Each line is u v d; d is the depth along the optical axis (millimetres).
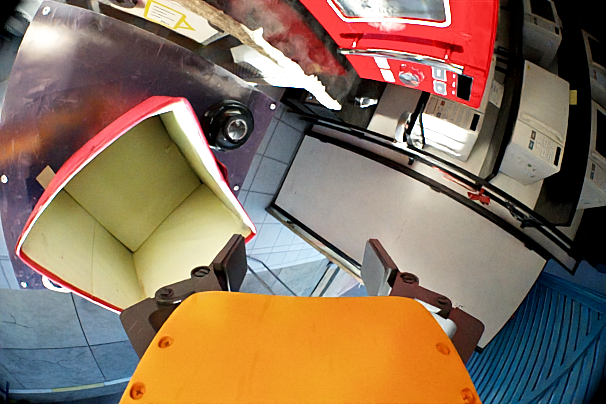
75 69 158
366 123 1351
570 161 359
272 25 212
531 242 675
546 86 332
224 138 465
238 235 129
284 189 1847
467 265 941
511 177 760
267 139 1503
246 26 192
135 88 278
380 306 63
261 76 487
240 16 177
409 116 858
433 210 1100
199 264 340
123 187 334
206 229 389
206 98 409
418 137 933
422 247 1132
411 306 62
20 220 162
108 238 310
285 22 220
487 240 873
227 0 151
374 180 1351
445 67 165
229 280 103
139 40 222
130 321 60
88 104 219
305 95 1231
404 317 57
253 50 357
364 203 1391
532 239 692
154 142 361
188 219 419
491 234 858
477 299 869
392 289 82
